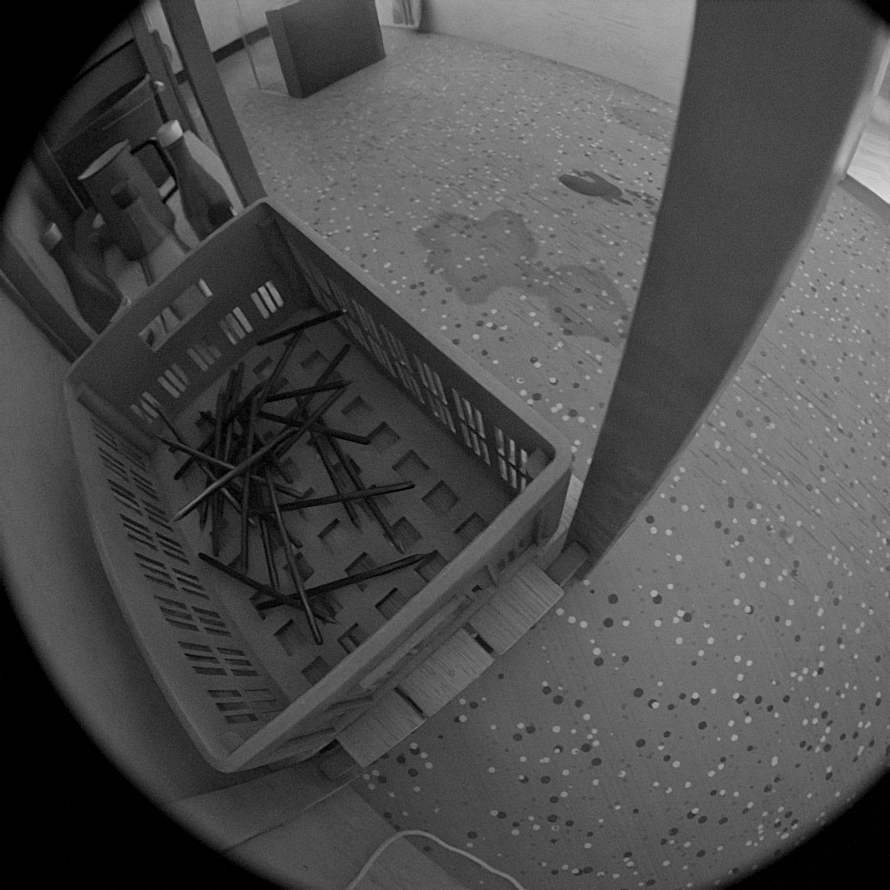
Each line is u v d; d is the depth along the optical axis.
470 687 0.477
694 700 0.449
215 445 0.406
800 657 0.455
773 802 0.355
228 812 0.170
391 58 1.368
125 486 0.336
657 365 0.171
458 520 0.408
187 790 0.197
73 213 0.790
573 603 0.523
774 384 0.653
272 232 0.424
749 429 0.619
